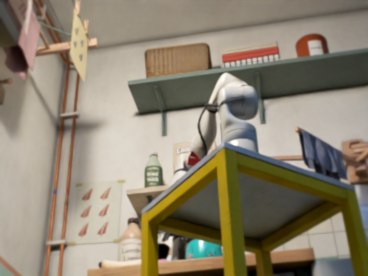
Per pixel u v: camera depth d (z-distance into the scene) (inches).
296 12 118.01
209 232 59.39
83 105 117.04
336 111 105.80
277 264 67.16
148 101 110.06
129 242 78.16
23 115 98.02
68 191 105.14
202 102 110.78
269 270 61.20
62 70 121.16
